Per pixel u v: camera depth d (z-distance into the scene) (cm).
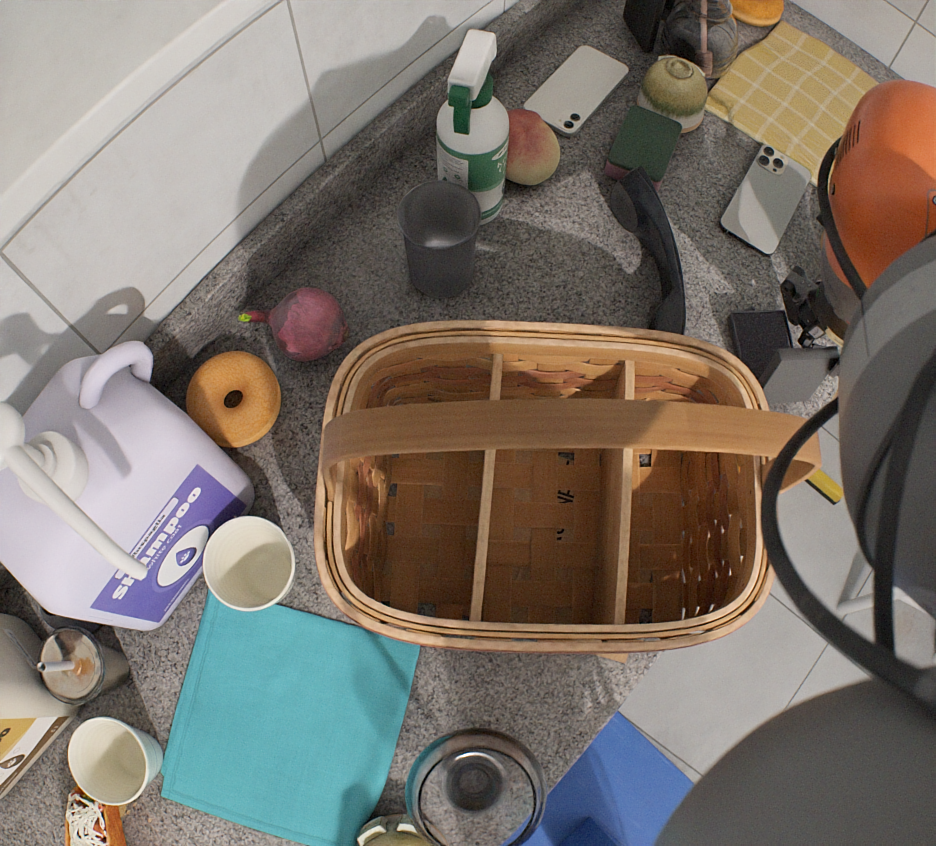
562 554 71.2
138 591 59.8
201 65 53.7
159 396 55.8
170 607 68.2
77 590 51.0
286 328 71.7
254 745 66.0
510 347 63.4
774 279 80.5
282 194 75.7
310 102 68.7
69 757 57.6
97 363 51.3
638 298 79.8
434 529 72.3
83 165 50.6
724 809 15.4
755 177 83.4
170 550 61.1
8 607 70.1
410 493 73.1
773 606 156.8
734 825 14.6
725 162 85.4
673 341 62.7
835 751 14.3
